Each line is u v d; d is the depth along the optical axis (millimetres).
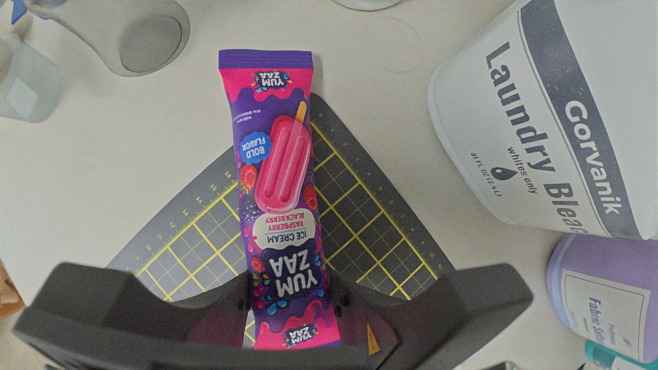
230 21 156
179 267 145
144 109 146
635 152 52
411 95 173
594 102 59
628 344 99
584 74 58
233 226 151
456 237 175
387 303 76
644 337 82
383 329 67
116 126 142
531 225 141
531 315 187
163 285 142
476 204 178
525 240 186
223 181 151
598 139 65
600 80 53
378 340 70
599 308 125
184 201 147
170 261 144
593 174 74
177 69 150
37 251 127
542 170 101
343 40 167
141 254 141
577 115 69
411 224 167
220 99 154
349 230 161
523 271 185
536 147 97
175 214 146
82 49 137
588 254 149
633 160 54
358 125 167
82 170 137
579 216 94
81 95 138
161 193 147
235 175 152
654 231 60
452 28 182
